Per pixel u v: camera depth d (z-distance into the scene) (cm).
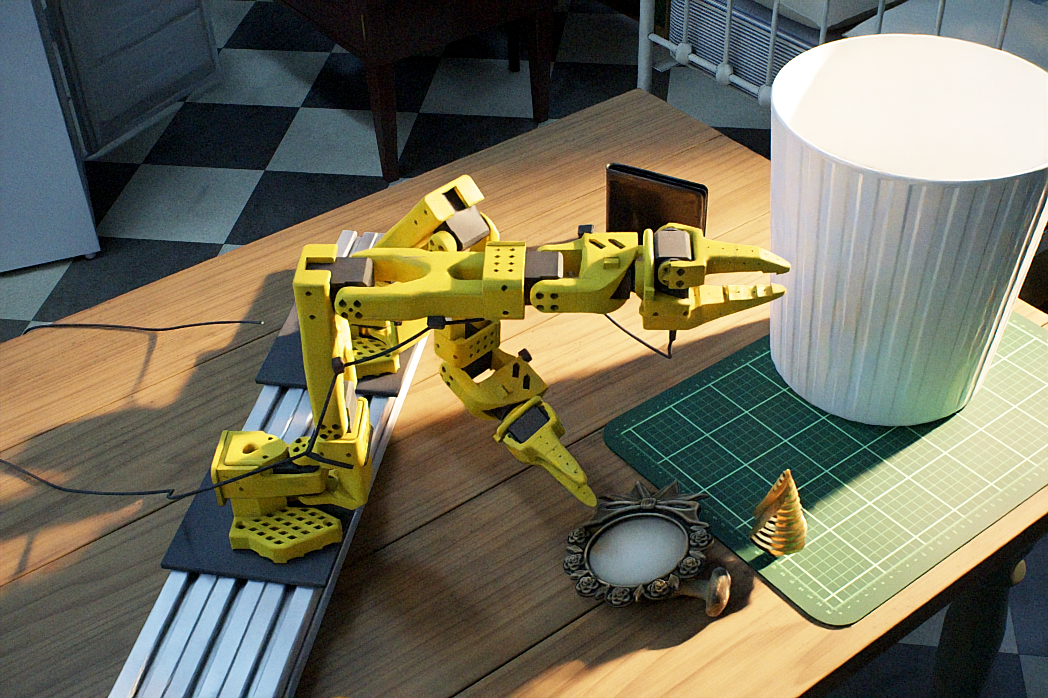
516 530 110.5
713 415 120.7
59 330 133.7
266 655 96.8
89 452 119.3
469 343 108.6
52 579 107.5
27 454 119.3
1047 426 118.3
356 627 102.8
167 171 304.4
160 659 95.9
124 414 123.3
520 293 88.1
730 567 106.6
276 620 99.3
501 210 149.0
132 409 123.8
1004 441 117.0
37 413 123.7
